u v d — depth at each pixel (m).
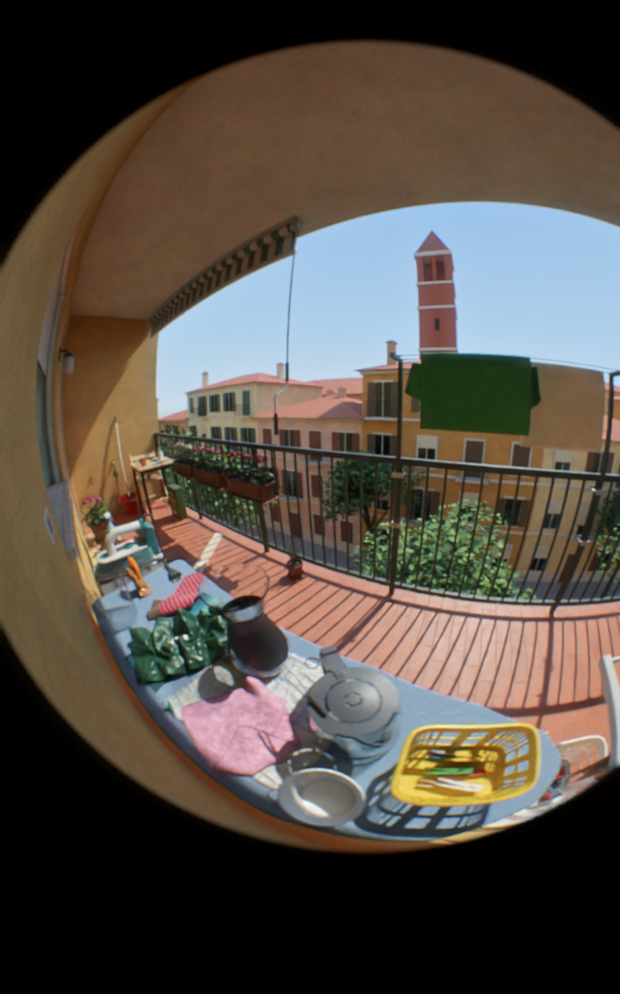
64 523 0.410
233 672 0.287
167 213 0.737
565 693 0.502
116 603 0.325
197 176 0.544
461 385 1.033
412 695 0.276
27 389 0.152
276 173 0.735
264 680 0.288
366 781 0.105
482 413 1.017
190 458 2.216
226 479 1.815
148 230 0.798
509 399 0.959
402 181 0.874
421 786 0.085
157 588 0.446
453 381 1.044
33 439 0.207
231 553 1.954
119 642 0.224
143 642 0.245
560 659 0.739
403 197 1.028
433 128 0.415
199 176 0.552
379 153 0.645
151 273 1.355
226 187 0.735
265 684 0.279
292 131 0.430
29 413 0.177
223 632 0.349
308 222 1.290
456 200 0.980
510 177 0.630
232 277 1.598
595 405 0.862
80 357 1.487
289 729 0.193
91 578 0.590
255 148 0.492
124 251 0.857
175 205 0.702
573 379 0.900
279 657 0.314
